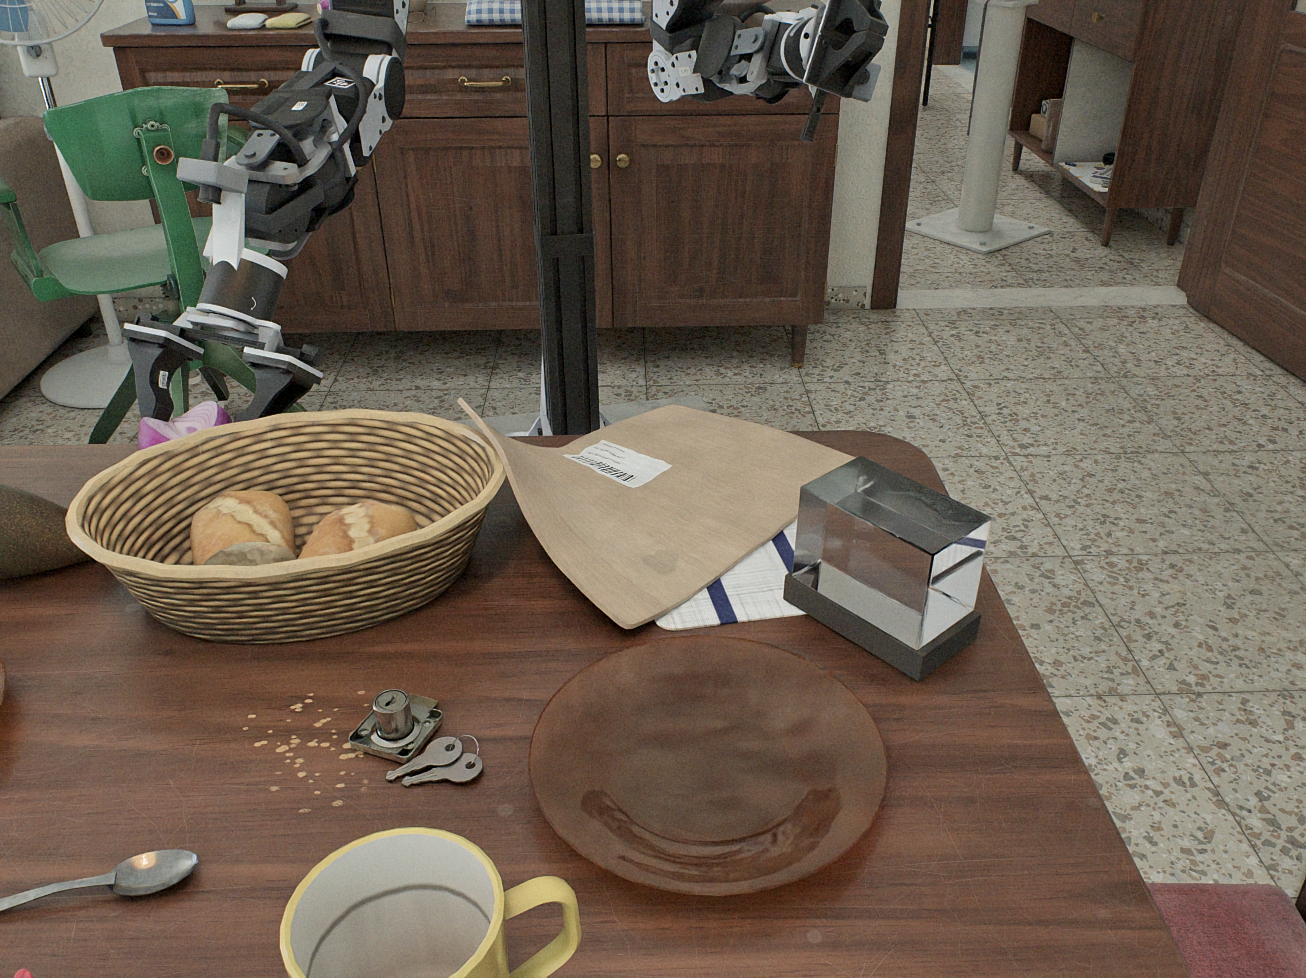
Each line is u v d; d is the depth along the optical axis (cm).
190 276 207.2
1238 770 163.8
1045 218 399.3
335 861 43.1
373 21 103.0
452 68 242.8
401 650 69.0
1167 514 225.5
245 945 50.6
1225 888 89.4
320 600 67.1
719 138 251.8
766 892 53.1
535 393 275.3
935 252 367.2
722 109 248.5
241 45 236.9
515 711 64.1
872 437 93.1
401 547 66.3
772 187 258.1
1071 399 271.4
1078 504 228.9
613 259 265.6
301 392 85.5
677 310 272.9
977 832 56.2
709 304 272.4
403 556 67.7
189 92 197.8
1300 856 150.0
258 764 60.5
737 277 269.2
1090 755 166.6
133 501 74.8
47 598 73.8
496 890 41.7
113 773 60.0
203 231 237.2
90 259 222.4
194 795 58.6
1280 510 226.6
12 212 200.2
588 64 242.6
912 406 268.4
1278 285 284.9
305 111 90.3
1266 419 261.8
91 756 61.1
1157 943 50.6
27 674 67.1
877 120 296.0
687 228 262.4
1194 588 203.3
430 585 71.7
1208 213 317.3
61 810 57.7
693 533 78.7
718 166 255.2
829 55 97.1
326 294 268.0
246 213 86.0
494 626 71.0
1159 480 237.3
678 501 82.8
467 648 69.1
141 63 239.3
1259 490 233.6
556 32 113.9
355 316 270.8
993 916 51.9
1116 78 391.0
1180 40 335.5
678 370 286.9
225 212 84.4
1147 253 365.7
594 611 72.4
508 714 63.9
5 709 64.4
